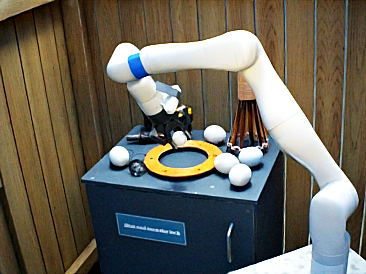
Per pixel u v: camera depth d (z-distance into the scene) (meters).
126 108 2.149
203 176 1.672
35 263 1.848
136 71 1.331
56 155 2.078
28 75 1.863
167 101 1.452
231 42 1.188
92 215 1.768
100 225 1.774
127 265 1.811
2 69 1.724
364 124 1.839
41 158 1.983
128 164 1.715
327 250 1.224
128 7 1.959
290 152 1.217
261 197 1.615
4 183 1.658
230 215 1.577
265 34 1.828
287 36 1.804
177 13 1.905
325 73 1.812
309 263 1.477
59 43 2.028
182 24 1.916
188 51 1.249
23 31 1.809
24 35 1.817
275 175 1.810
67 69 2.099
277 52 1.840
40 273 1.881
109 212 1.736
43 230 2.027
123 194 1.683
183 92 2.031
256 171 1.676
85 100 2.149
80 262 2.250
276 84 1.232
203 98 2.026
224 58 1.203
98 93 2.164
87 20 2.040
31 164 1.925
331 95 1.837
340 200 1.169
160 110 1.466
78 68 2.096
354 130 1.861
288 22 1.782
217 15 1.857
